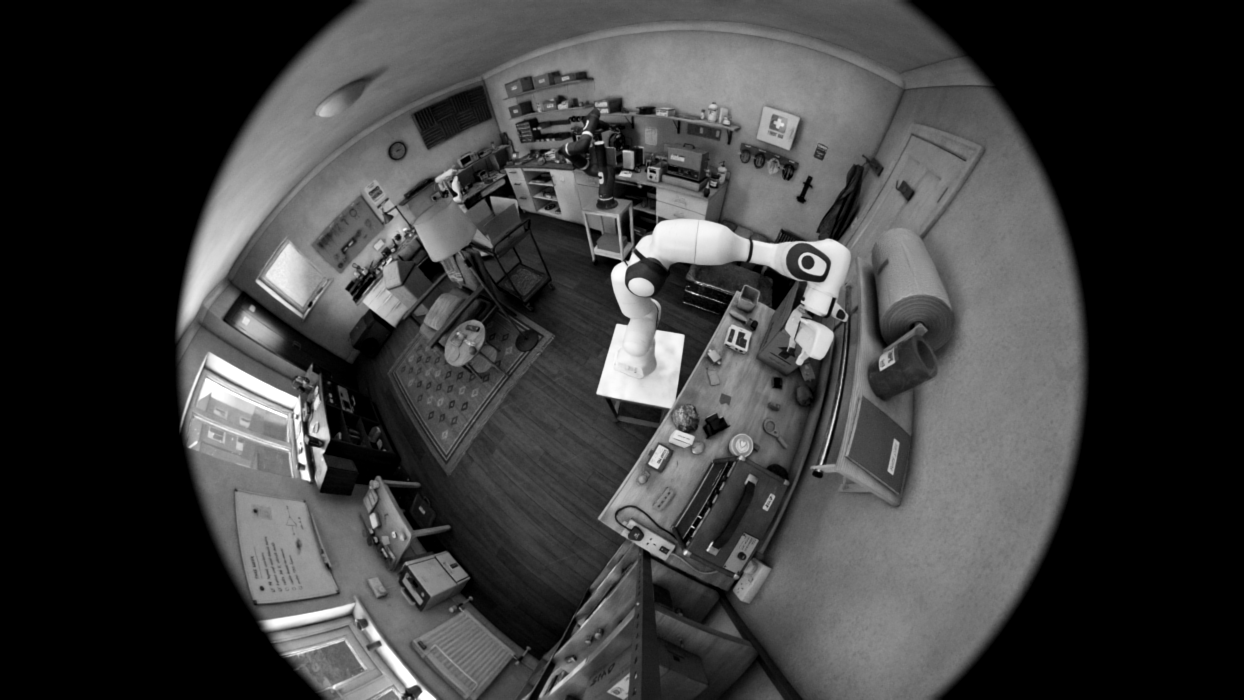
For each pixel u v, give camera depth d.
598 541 1.436
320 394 1.092
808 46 0.473
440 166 2.138
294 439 0.817
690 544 0.490
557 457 1.719
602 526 1.486
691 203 1.810
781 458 0.828
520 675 0.705
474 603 1.133
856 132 0.811
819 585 0.332
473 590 1.191
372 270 2.029
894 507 0.282
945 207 0.277
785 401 0.931
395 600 0.652
